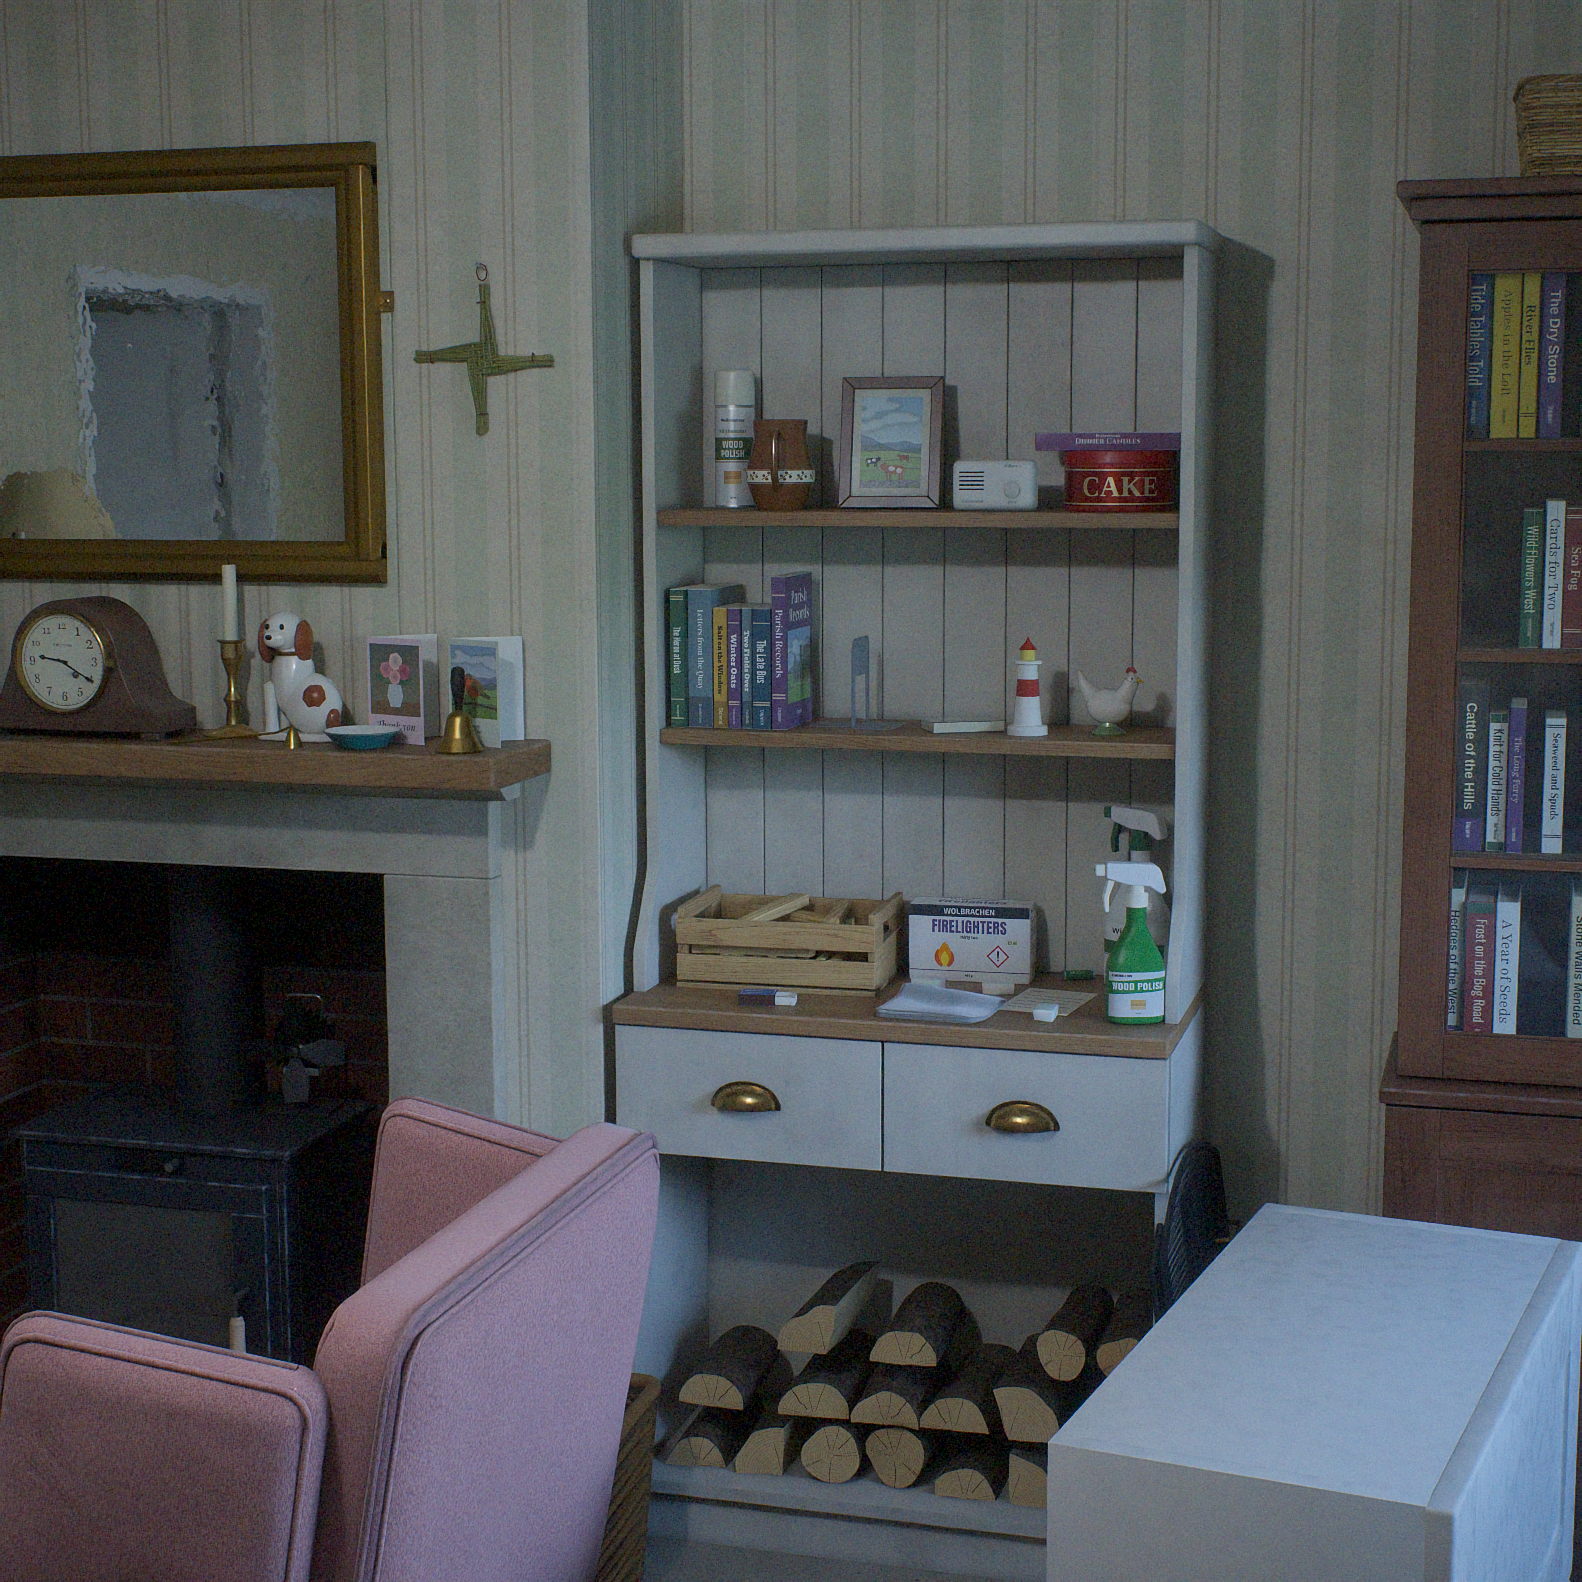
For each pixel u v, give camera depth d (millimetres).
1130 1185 3467
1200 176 3658
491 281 3562
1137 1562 2180
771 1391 4060
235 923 4032
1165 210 3678
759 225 3852
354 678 3704
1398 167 3579
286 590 3716
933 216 3775
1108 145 3689
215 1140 3901
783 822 3934
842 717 3885
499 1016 3683
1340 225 3612
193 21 3638
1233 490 3704
